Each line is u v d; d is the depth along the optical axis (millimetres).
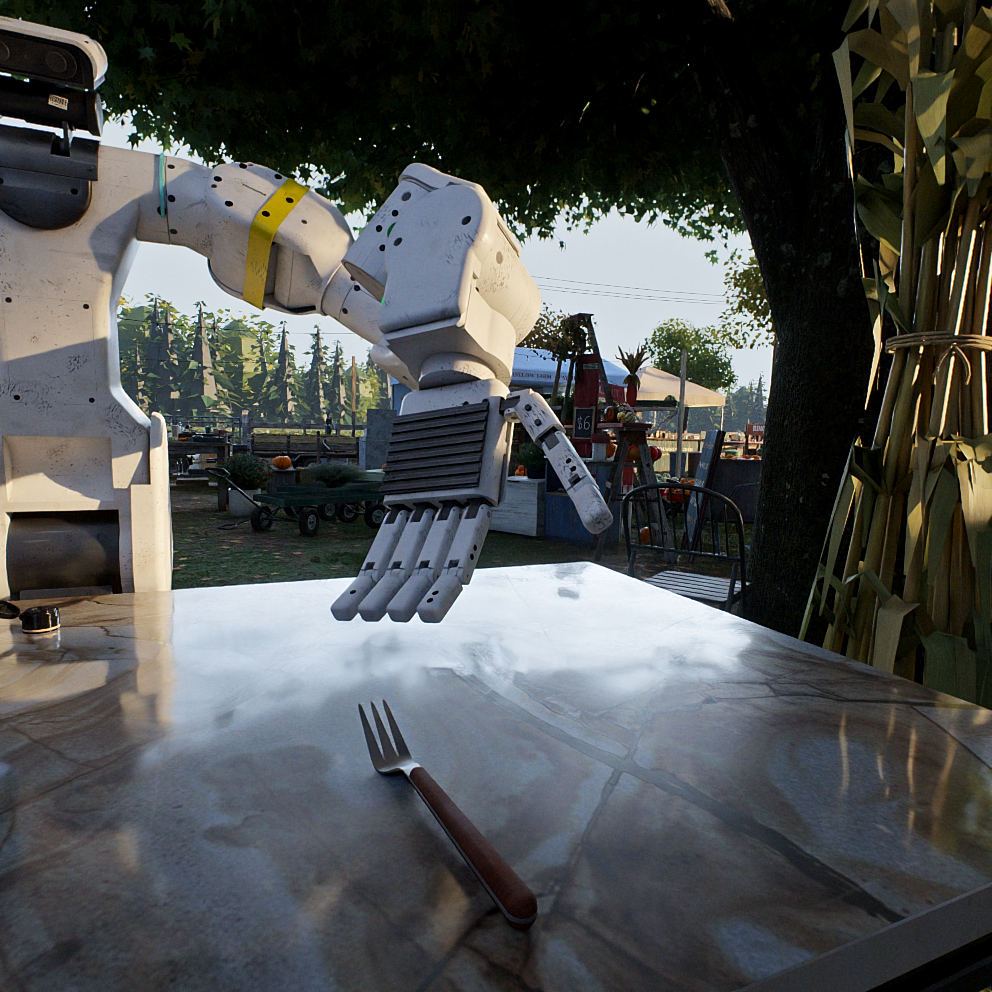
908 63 907
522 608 770
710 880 308
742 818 358
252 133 3977
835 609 1181
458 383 431
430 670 565
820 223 2451
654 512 5189
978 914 310
